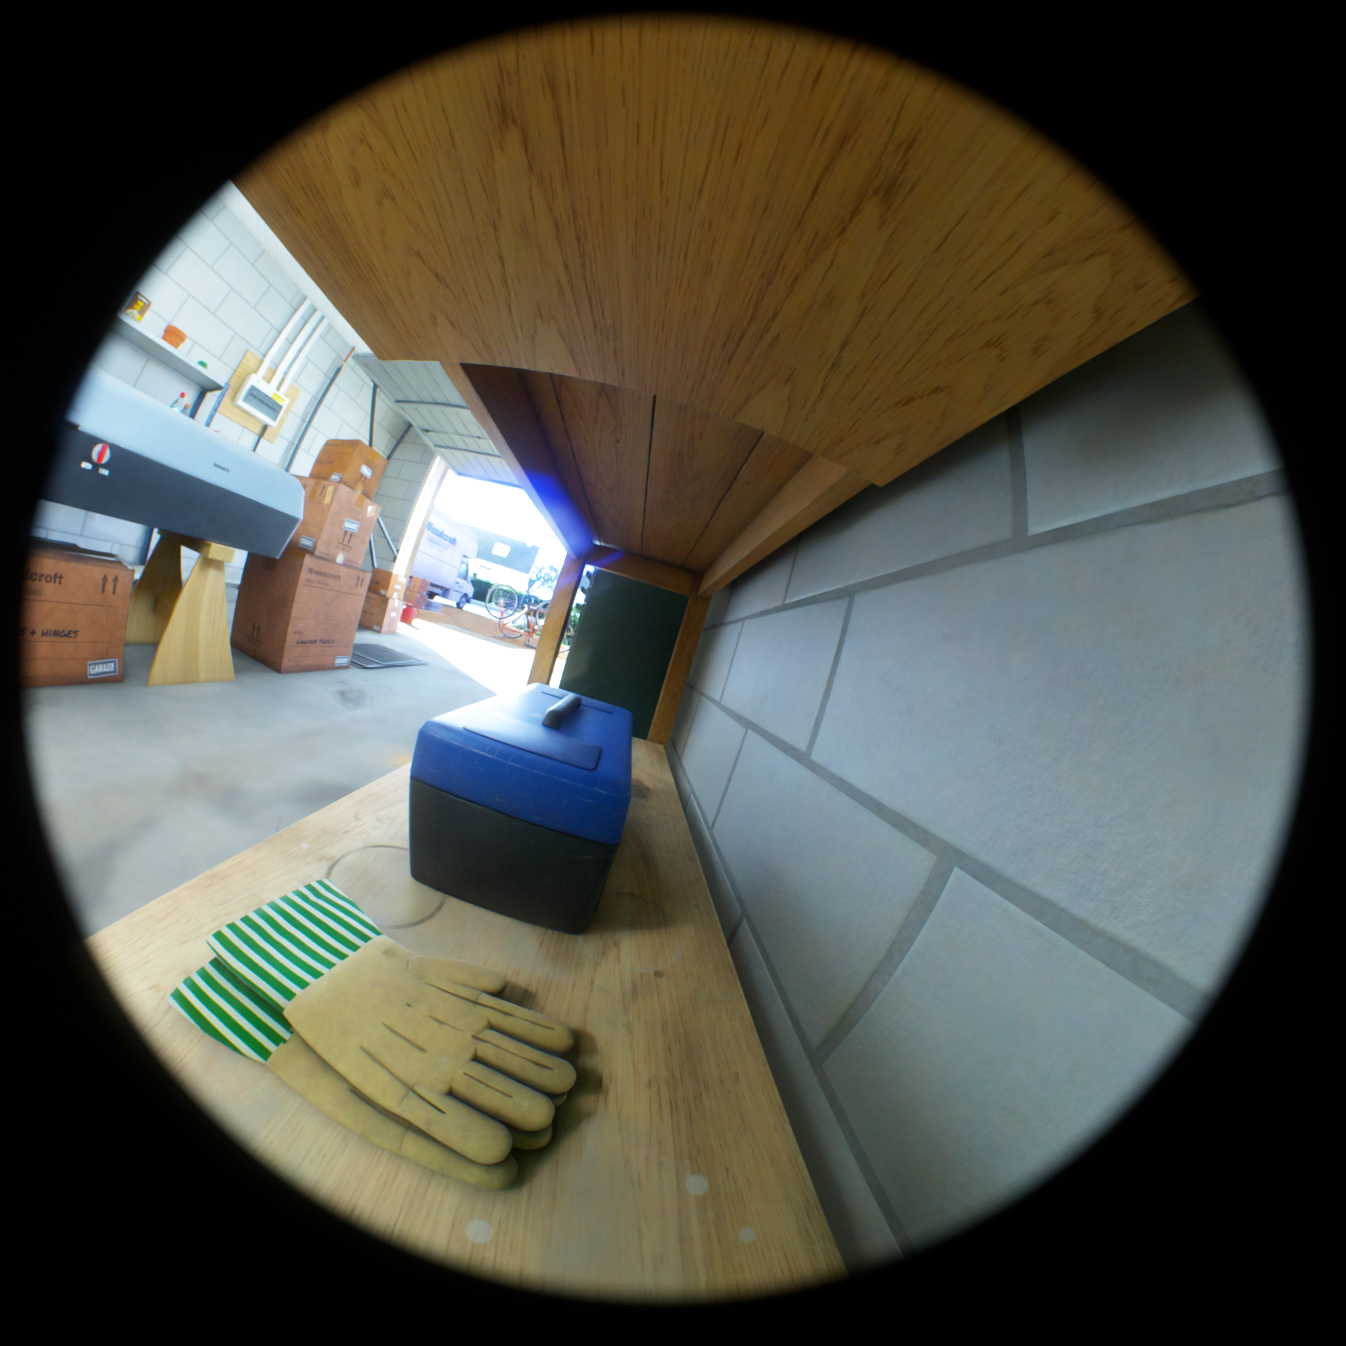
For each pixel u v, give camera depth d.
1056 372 0.076
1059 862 0.099
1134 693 0.084
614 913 0.333
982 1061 0.072
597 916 0.320
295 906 0.139
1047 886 0.099
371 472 1.190
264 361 1.038
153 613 0.493
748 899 0.397
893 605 0.312
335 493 1.000
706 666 1.110
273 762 0.524
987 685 0.184
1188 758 0.050
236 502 0.548
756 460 0.478
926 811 0.204
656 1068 0.157
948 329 0.092
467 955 0.210
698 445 0.485
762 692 0.599
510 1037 0.138
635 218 0.086
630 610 1.452
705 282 0.117
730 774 0.626
